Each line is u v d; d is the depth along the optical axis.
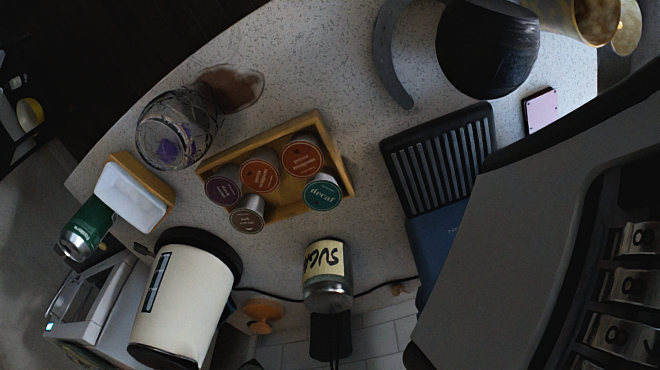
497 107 0.318
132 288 0.470
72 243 0.289
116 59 1.027
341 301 0.381
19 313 0.687
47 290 0.905
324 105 0.316
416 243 0.354
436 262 0.316
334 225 0.432
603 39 0.177
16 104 0.921
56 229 1.091
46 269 0.946
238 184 0.331
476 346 0.052
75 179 0.364
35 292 0.829
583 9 0.199
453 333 0.065
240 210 0.345
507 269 0.056
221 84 0.294
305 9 0.252
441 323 0.074
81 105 1.137
